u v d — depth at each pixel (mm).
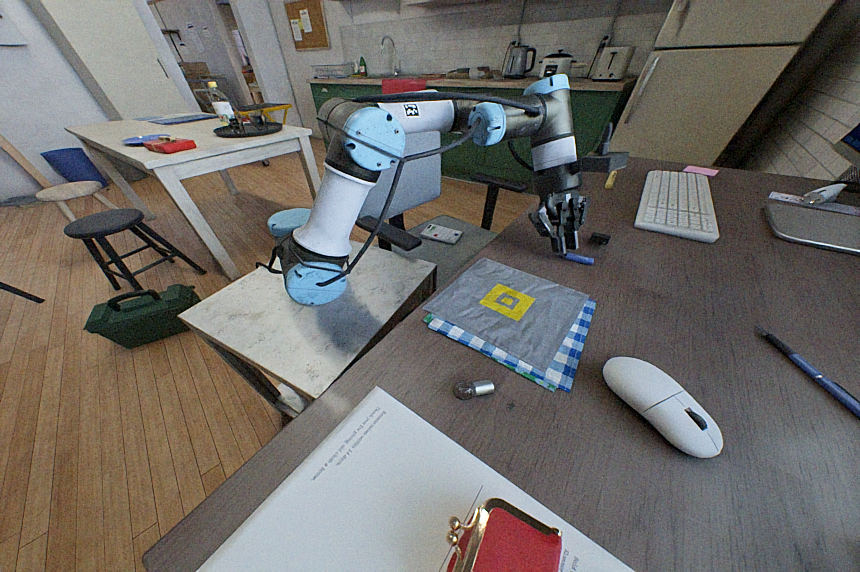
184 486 824
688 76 1447
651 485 244
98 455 896
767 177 824
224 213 2334
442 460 263
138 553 713
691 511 230
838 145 629
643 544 215
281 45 3797
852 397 294
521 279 467
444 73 2710
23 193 2708
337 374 463
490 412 298
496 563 184
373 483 249
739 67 1339
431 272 685
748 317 395
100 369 1152
